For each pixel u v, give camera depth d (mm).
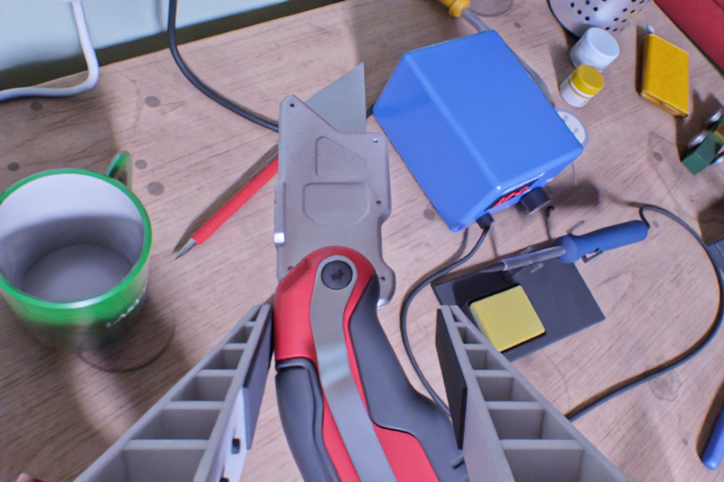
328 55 554
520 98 491
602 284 547
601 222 582
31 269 375
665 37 778
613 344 520
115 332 360
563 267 532
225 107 485
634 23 766
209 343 400
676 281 583
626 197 611
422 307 470
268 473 377
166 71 483
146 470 90
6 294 292
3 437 336
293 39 547
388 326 452
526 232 543
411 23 614
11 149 411
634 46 741
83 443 349
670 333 550
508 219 542
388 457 120
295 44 545
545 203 518
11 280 341
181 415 99
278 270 142
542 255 467
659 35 774
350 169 153
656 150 663
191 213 436
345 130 160
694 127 710
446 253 501
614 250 572
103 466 84
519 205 555
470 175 457
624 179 622
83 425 353
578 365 498
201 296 412
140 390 372
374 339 129
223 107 487
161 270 410
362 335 129
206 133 471
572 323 507
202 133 470
